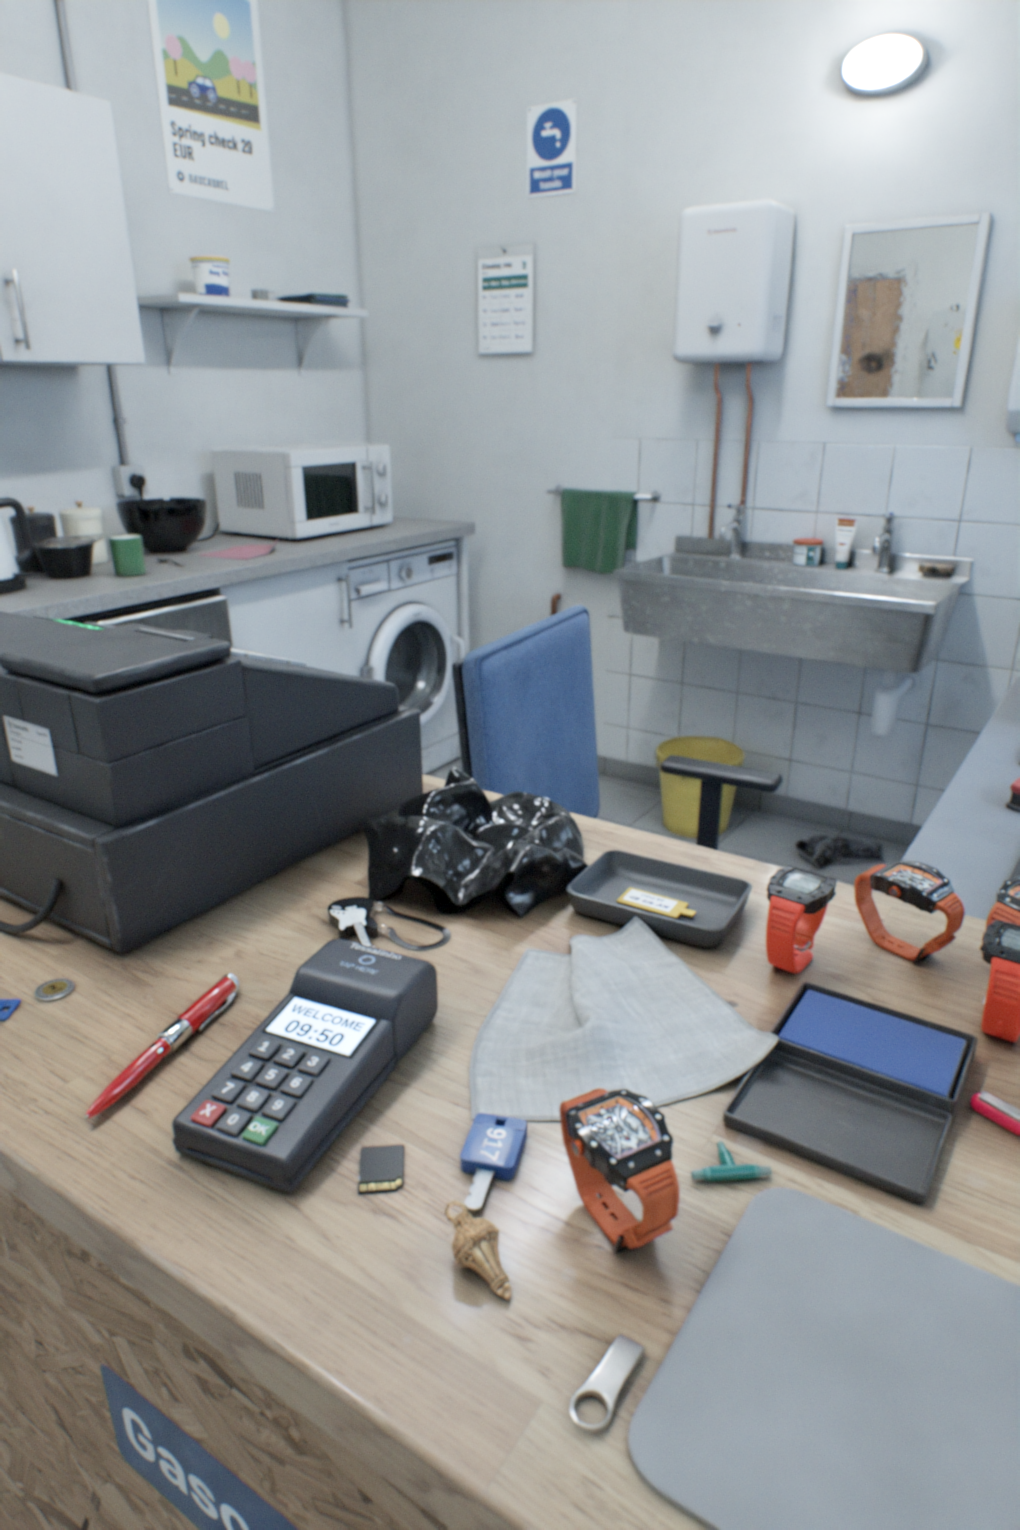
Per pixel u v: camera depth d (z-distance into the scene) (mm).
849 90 2529
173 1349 588
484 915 771
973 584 2723
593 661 3499
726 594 2680
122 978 691
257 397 3285
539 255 3144
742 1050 606
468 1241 451
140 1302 595
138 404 2920
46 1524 872
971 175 2439
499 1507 364
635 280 2994
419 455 3652
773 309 2668
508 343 3285
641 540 3249
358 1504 513
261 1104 526
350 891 809
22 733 730
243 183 3071
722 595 2687
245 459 3000
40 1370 746
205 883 763
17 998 669
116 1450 704
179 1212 494
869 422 2745
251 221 3126
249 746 786
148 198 2816
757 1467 373
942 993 668
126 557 2439
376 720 921
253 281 3178
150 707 699
